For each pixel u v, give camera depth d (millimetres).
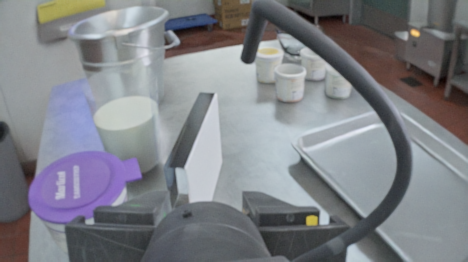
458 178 510
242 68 917
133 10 779
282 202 230
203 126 443
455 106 2463
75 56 1721
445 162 544
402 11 3579
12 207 1557
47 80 1717
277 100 762
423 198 481
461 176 510
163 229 141
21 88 1669
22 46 1561
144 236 166
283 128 667
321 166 564
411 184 511
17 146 1817
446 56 2585
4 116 1695
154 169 578
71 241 163
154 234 149
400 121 64
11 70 1594
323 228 173
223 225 130
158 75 734
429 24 2593
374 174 539
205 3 4323
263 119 697
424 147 587
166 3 4134
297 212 183
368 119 644
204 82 854
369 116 643
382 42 3761
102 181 375
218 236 116
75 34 626
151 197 237
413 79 2896
